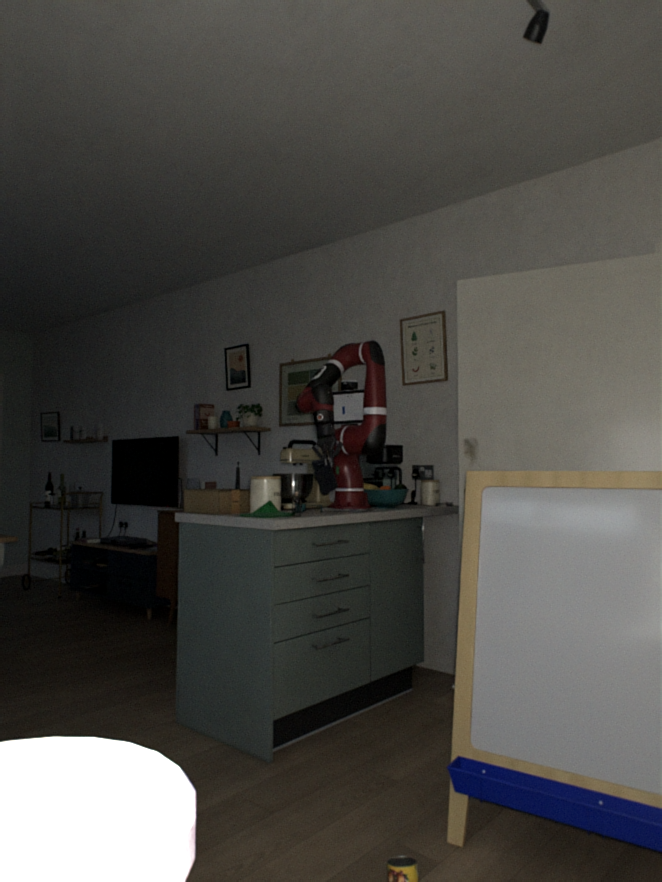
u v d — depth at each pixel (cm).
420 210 373.9
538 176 331.9
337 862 186.0
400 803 218.2
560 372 301.7
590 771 182.1
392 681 316.7
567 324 301.3
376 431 289.1
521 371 309.5
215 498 279.9
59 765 18.7
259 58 237.9
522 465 307.3
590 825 171.8
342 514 281.3
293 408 442.3
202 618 277.4
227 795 223.4
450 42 229.3
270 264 464.8
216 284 505.0
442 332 364.2
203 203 364.8
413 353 377.3
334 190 347.4
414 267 381.7
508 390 311.9
